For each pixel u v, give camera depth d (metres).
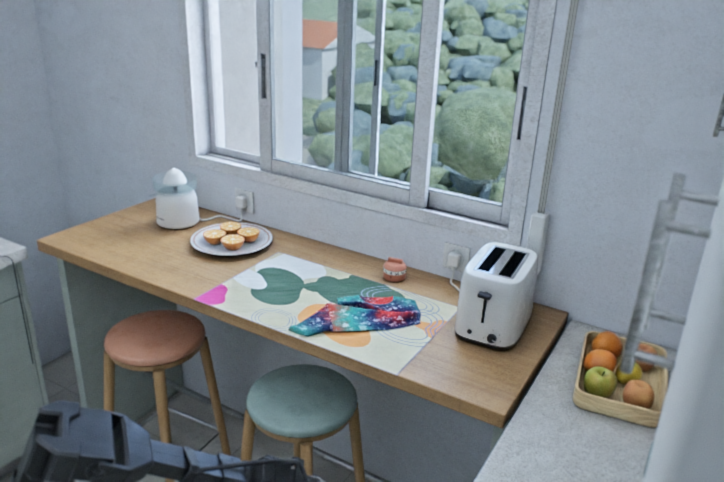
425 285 1.968
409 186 2.009
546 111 1.702
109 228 2.264
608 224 1.717
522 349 1.663
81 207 2.893
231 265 2.037
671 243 1.651
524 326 1.723
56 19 2.565
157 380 2.034
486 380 1.533
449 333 1.720
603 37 1.574
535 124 1.724
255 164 2.394
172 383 2.621
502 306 1.599
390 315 1.757
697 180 1.572
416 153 1.954
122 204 2.737
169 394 2.863
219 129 2.505
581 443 1.374
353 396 1.882
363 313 1.778
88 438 0.735
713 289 0.118
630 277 1.734
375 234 2.116
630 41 1.546
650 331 1.755
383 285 1.954
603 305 1.799
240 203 2.334
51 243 2.131
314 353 1.657
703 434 0.114
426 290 1.938
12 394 2.274
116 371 2.555
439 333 1.718
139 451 0.764
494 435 1.525
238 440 2.636
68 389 2.892
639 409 1.421
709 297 0.128
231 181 2.369
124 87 2.494
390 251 2.108
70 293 2.277
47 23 2.600
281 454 2.572
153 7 2.283
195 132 2.381
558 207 1.772
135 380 2.658
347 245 2.191
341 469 2.511
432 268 2.047
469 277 1.624
